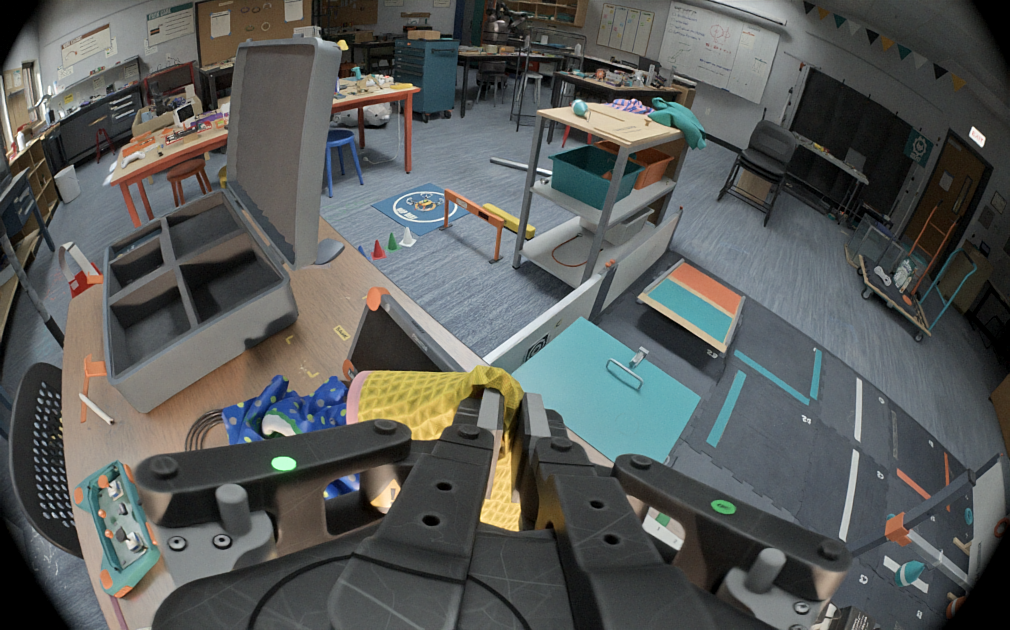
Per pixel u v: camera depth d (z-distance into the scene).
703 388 1.457
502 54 3.800
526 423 0.097
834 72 3.230
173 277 0.491
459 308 1.675
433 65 3.293
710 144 4.950
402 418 0.130
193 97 2.820
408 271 1.826
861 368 1.646
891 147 2.931
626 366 0.919
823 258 2.690
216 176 2.487
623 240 2.019
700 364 1.562
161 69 3.231
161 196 2.203
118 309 0.412
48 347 0.969
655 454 0.734
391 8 5.666
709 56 4.456
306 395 0.458
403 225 2.122
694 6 4.151
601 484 0.059
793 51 3.521
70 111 2.180
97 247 1.634
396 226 2.117
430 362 0.383
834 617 0.202
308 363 0.498
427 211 2.268
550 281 1.896
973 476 0.226
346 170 2.649
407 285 1.748
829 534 0.901
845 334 1.882
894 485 1.009
